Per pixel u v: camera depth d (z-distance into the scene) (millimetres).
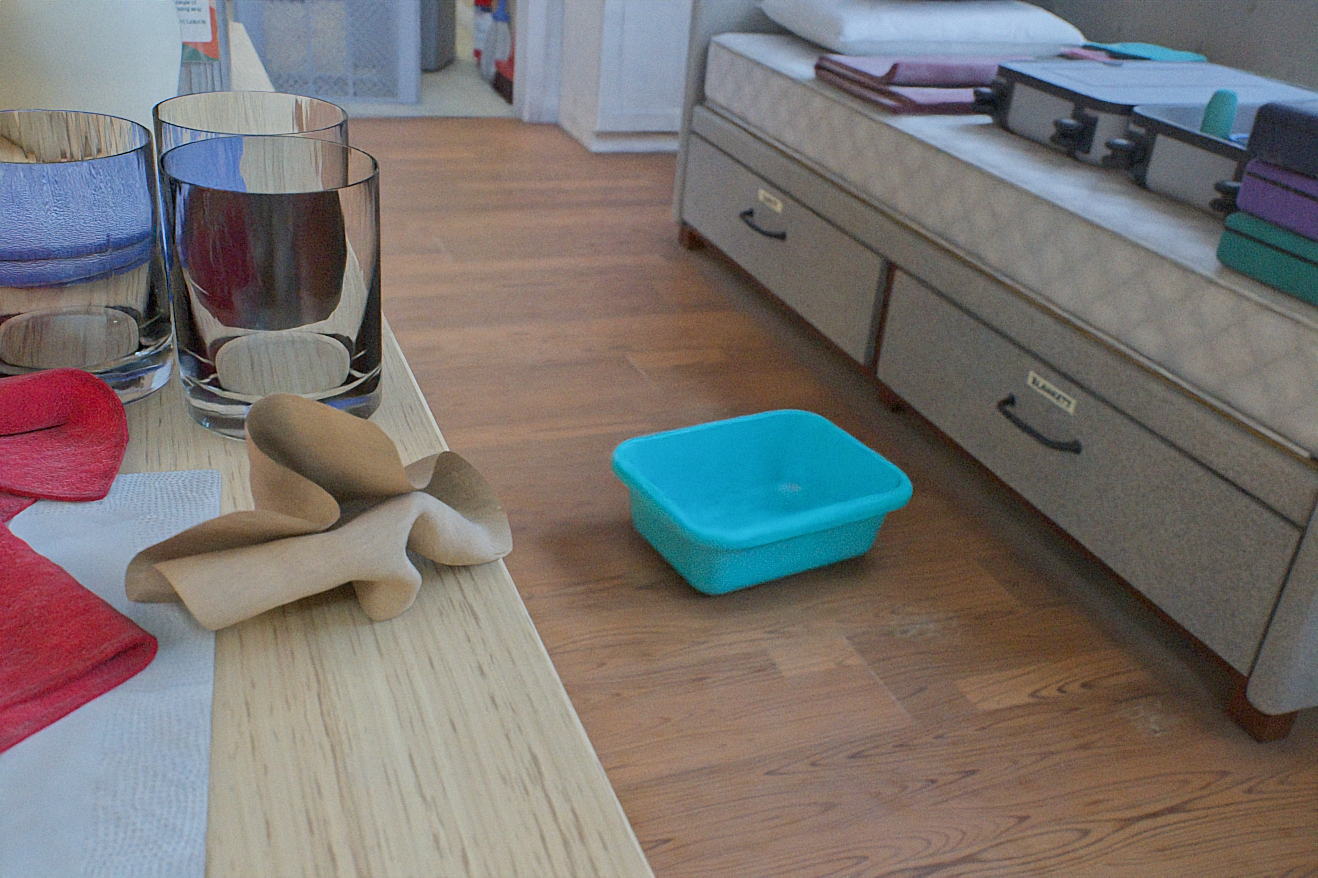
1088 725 1578
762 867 1319
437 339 2492
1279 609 1496
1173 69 2256
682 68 3857
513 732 349
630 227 3252
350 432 358
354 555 357
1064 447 1806
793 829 1372
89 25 738
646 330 2628
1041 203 1864
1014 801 1443
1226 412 1595
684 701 1551
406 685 364
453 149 3790
